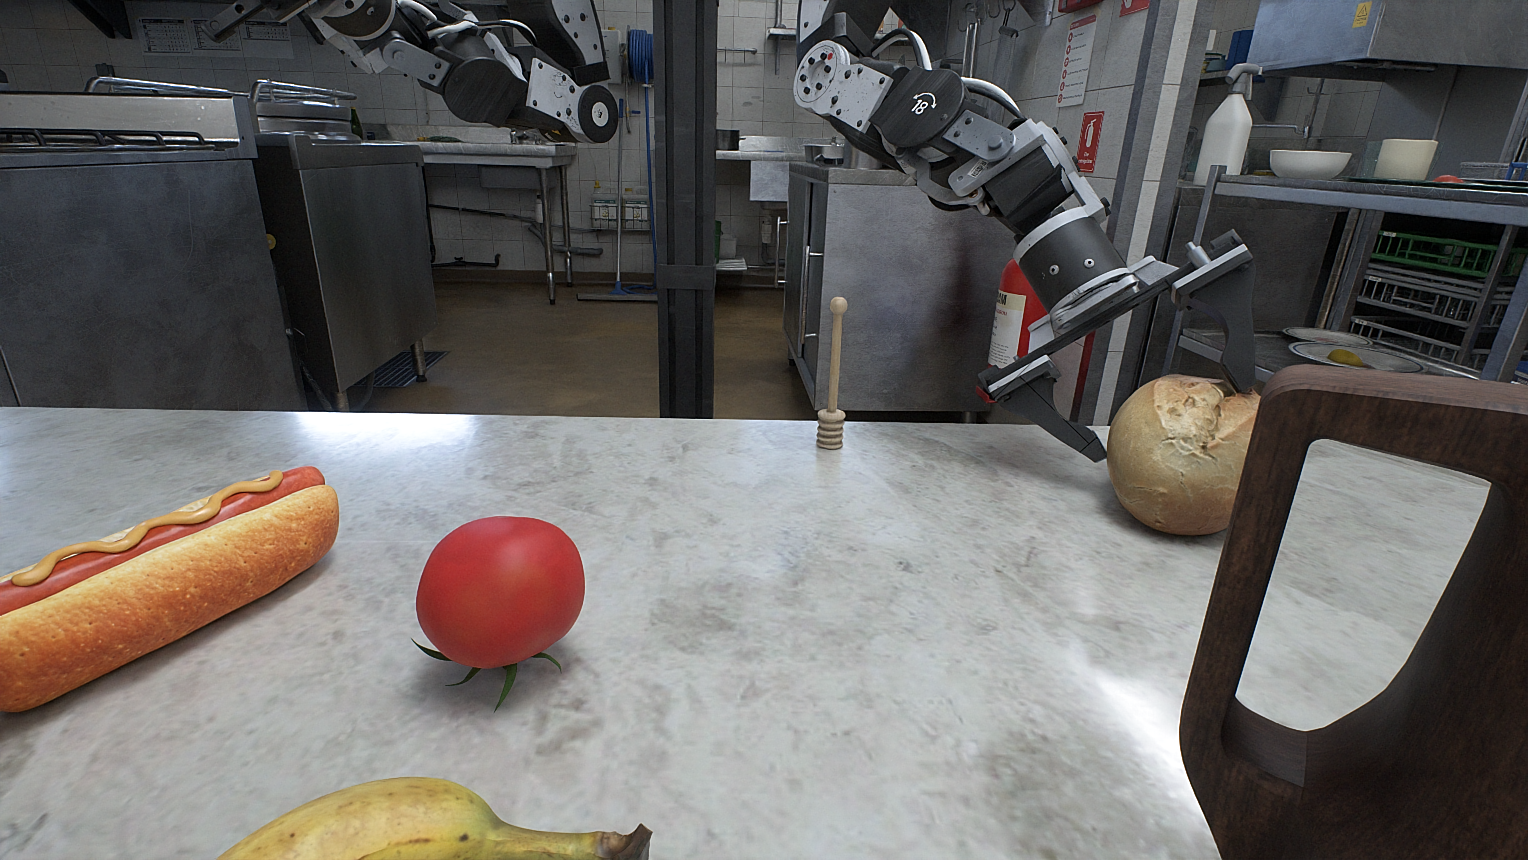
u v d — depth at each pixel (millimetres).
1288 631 342
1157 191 1640
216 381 1696
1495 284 2173
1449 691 129
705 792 246
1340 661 322
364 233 2328
